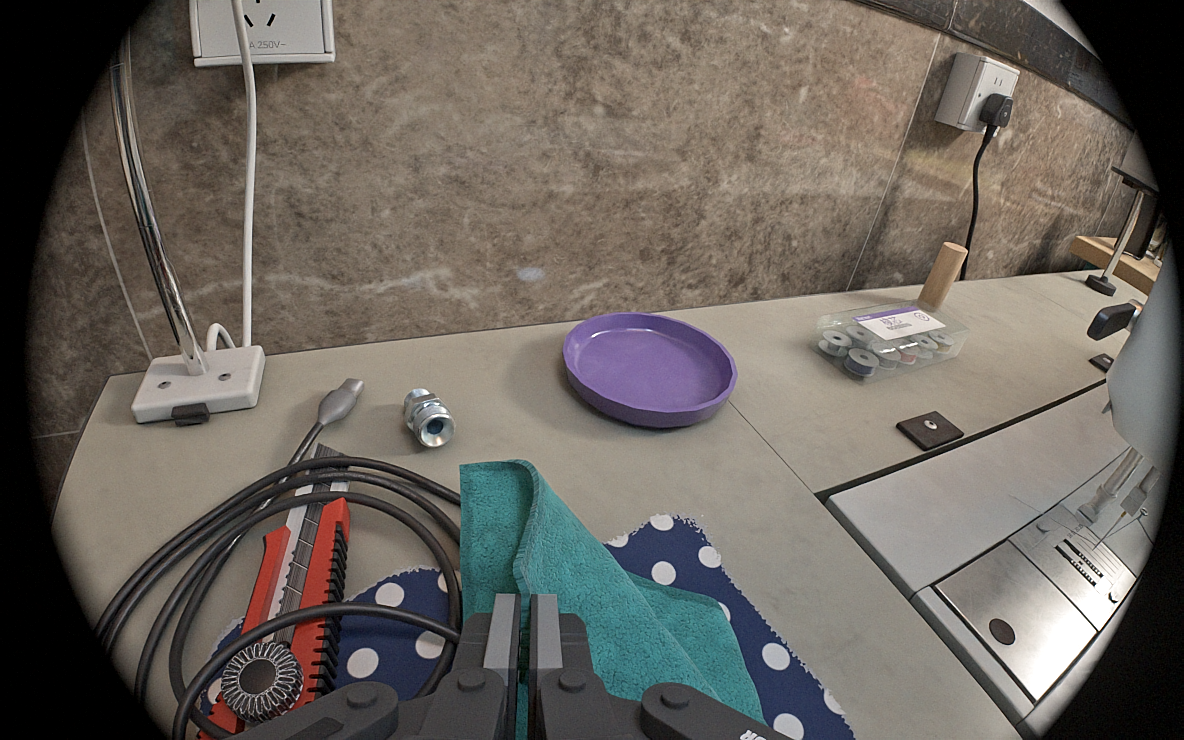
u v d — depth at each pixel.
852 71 0.494
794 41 0.452
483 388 0.278
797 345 0.361
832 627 0.183
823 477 0.251
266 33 0.271
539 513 0.147
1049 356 0.403
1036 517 0.239
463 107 0.380
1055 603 0.193
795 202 0.566
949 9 0.481
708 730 0.077
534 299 0.505
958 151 0.626
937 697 0.161
